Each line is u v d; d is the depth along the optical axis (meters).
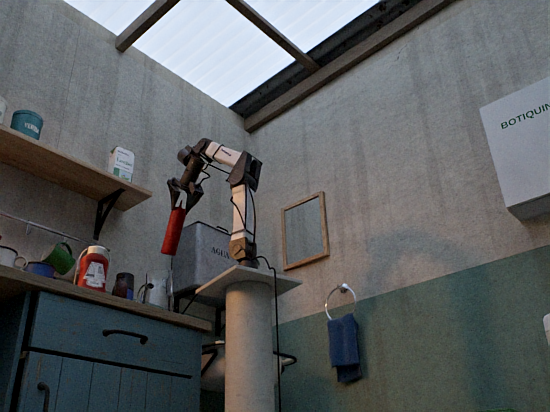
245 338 1.521
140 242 2.443
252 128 3.378
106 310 1.574
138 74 2.815
